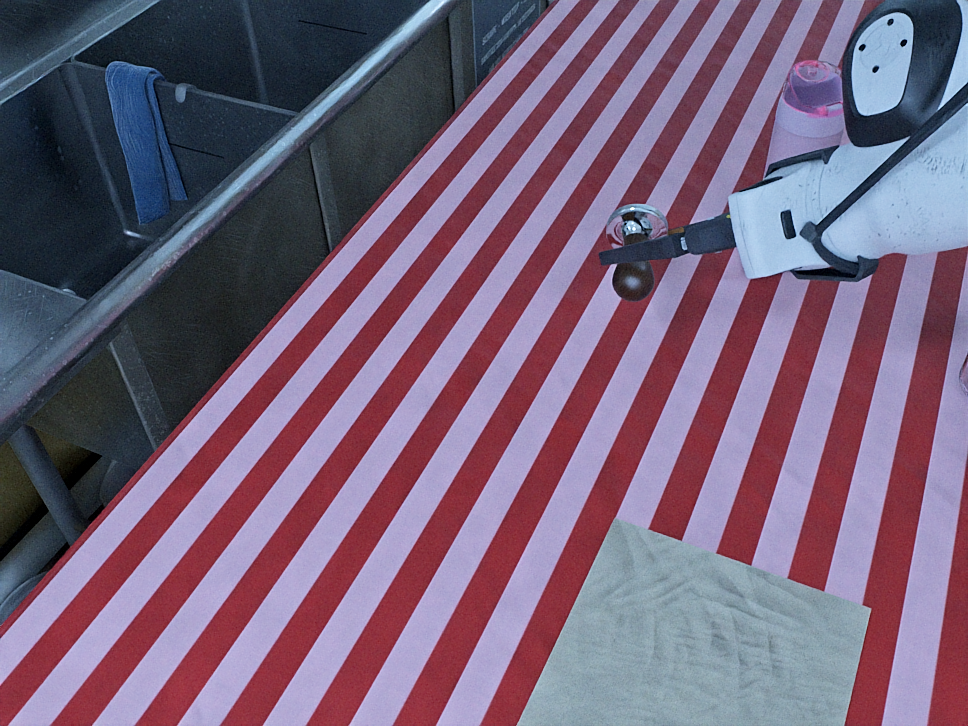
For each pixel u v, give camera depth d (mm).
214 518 878
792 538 836
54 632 803
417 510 875
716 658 760
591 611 794
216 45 1709
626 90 1374
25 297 1046
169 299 1130
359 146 1421
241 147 1375
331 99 1247
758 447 909
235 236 1210
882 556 820
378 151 1476
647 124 1309
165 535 867
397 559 839
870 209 664
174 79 1639
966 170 609
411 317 1057
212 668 774
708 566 819
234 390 991
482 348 1018
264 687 761
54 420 1287
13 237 1429
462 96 1671
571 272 1099
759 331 1018
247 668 773
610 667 759
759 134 1280
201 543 859
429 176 1245
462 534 854
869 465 888
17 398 902
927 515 847
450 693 751
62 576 841
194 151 1427
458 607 803
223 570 839
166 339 1146
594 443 921
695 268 1094
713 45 1455
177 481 910
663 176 1223
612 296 1067
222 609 812
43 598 827
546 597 806
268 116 1310
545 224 1164
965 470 880
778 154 1021
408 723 735
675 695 740
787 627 776
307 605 811
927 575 805
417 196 1215
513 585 816
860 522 845
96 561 851
